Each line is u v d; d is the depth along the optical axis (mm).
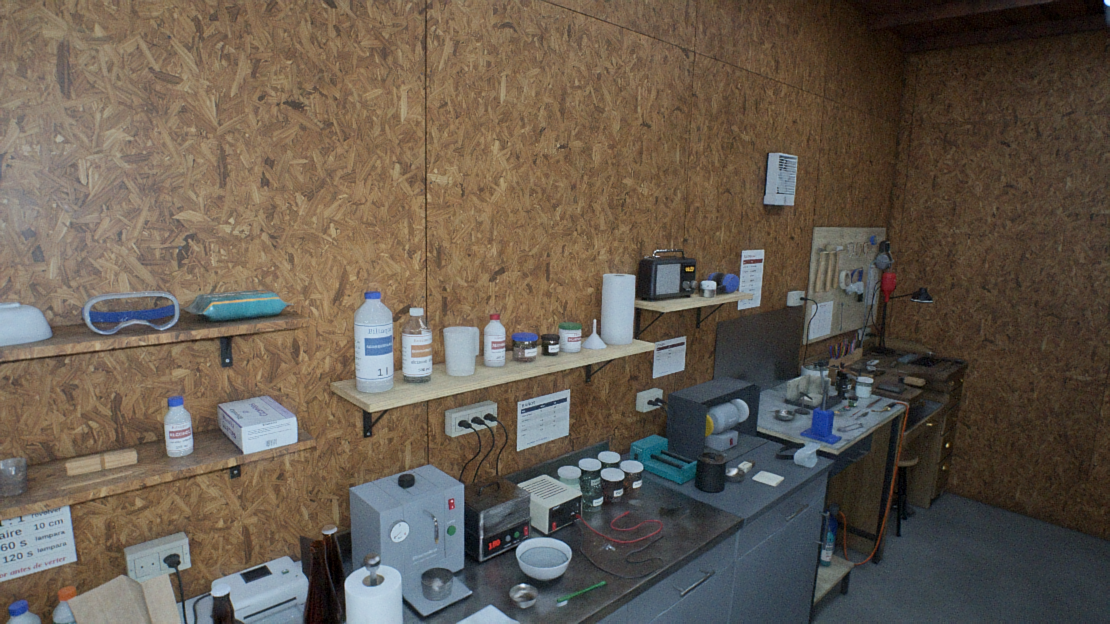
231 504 1417
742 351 2959
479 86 1726
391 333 1485
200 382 1336
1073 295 3421
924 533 3478
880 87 3720
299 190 1426
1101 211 3288
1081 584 2965
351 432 1607
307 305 1479
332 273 1511
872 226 3930
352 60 1466
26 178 1078
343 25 1438
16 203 1073
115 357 1217
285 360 1460
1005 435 3737
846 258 3655
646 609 1647
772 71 2805
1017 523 3593
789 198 2959
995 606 2801
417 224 1655
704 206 2574
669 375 2573
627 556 1706
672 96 2326
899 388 3110
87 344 1018
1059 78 3365
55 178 1108
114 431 1232
